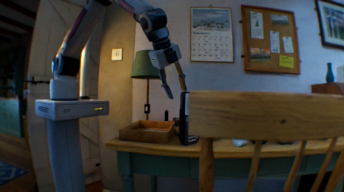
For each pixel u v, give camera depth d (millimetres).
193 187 1075
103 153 1158
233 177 524
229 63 1024
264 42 977
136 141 569
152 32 481
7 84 2717
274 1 959
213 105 267
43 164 1020
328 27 887
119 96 1126
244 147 514
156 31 487
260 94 241
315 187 253
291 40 945
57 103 545
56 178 621
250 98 245
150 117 1101
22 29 2587
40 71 1009
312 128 219
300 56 948
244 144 511
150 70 825
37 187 1017
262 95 240
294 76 961
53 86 611
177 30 1063
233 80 1023
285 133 228
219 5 1019
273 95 235
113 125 1139
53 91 611
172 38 1069
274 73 983
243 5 975
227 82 1029
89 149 1378
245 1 991
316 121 218
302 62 947
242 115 249
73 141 670
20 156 1623
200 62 1049
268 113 236
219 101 263
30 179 1190
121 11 1113
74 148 673
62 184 621
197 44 1042
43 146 1034
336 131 215
